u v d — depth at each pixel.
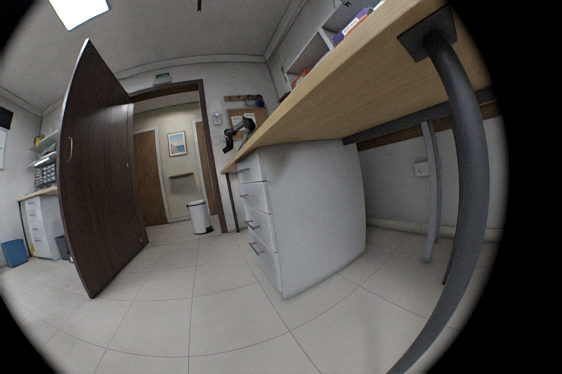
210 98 1.904
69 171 0.603
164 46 1.450
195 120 3.132
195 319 0.501
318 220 0.628
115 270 0.856
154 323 0.442
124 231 1.205
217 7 1.066
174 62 1.783
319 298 0.505
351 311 0.355
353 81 0.169
